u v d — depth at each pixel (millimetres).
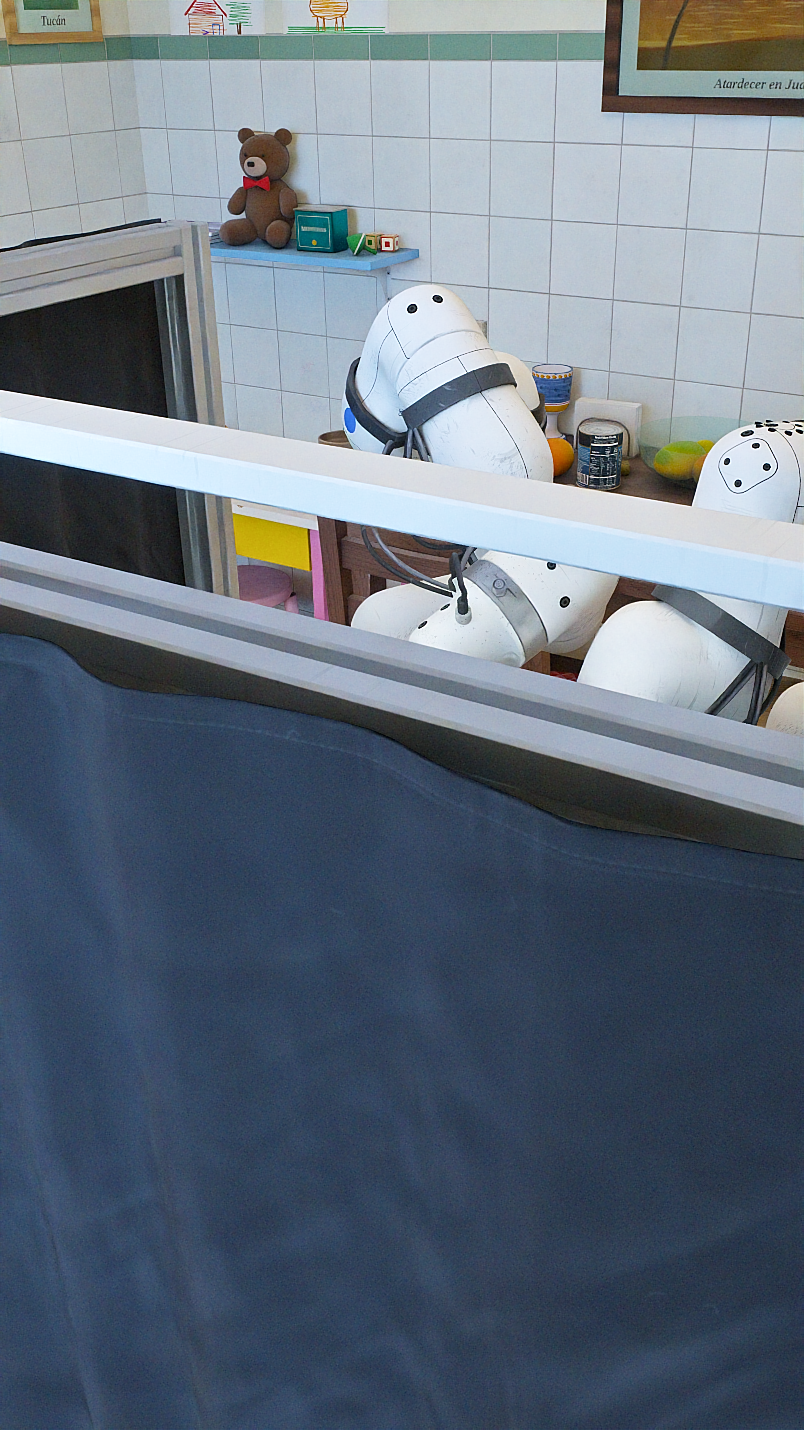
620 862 303
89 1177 506
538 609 888
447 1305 422
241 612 413
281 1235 458
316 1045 410
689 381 2755
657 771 323
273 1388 496
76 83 3038
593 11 2554
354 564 2201
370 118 2895
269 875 384
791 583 403
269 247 3016
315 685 368
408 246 2975
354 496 478
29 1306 597
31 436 554
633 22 2516
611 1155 343
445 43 2734
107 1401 566
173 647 392
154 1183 493
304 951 393
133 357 1253
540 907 319
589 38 2576
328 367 3229
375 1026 396
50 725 412
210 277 1232
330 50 2879
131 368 1254
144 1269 528
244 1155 441
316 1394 496
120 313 1223
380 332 992
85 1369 564
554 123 2683
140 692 365
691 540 419
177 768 374
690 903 302
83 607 418
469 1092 368
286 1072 420
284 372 3307
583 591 897
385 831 355
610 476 2594
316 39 2886
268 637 403
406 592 1163
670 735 342
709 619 834
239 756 368
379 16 2789
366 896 372
